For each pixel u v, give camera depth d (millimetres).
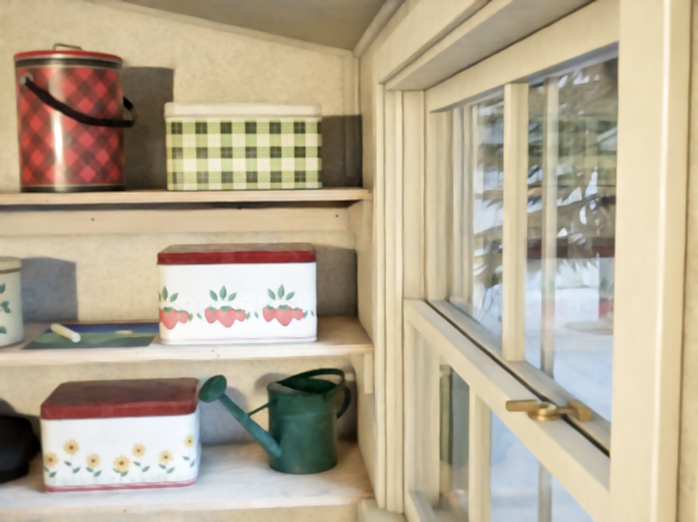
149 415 1907
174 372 2238
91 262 2191
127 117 2164
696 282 463
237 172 1838
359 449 2206
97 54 1810
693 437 469
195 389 2026
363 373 1899
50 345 1880
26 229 2148
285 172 1851
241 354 1840
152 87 2162
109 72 1842
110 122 1830
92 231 2163
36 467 2086
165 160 2183
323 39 2089
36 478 2010
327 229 2215
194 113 1814
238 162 1836
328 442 2048
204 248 1951
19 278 1911
